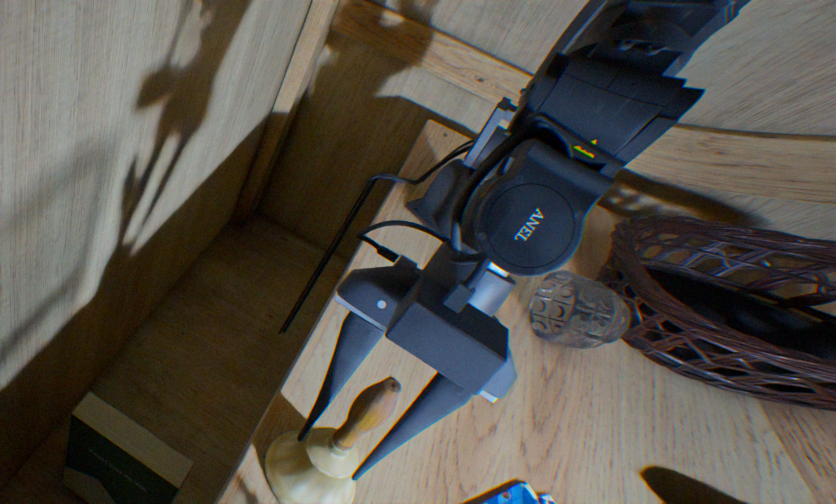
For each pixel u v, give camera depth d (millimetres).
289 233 1347
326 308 639
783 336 680
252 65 860
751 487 556
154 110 629
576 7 793
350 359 451
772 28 749
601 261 757
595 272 740
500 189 317
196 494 919
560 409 584
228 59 753
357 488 505
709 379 634
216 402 1031
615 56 338
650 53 334
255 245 1307
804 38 749
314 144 1184
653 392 615
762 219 847
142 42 525
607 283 682
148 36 529
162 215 861
